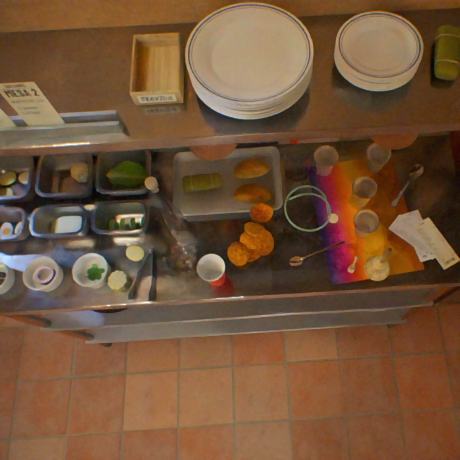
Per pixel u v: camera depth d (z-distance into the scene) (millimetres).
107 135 827
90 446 1924
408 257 1231
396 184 1308
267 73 814
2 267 1220
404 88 860
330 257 1232
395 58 840
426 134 1353
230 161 1336
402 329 2089
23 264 1230
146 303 1193
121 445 1927
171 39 875
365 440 1927
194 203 1290
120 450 1921
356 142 1358
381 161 1317
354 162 1334
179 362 2046
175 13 898
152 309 1554
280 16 844
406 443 1922
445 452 1910
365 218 1230
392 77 810
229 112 807
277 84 796
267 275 1216
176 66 873
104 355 2055
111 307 1207
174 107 847
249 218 1274
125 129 831
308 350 2058
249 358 2048
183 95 854
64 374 2027
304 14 922
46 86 866
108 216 1264
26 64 884
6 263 1232
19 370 2037
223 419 1959
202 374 2025
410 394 1990
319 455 1908
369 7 916
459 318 2106
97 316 1547
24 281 1168
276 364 2038
